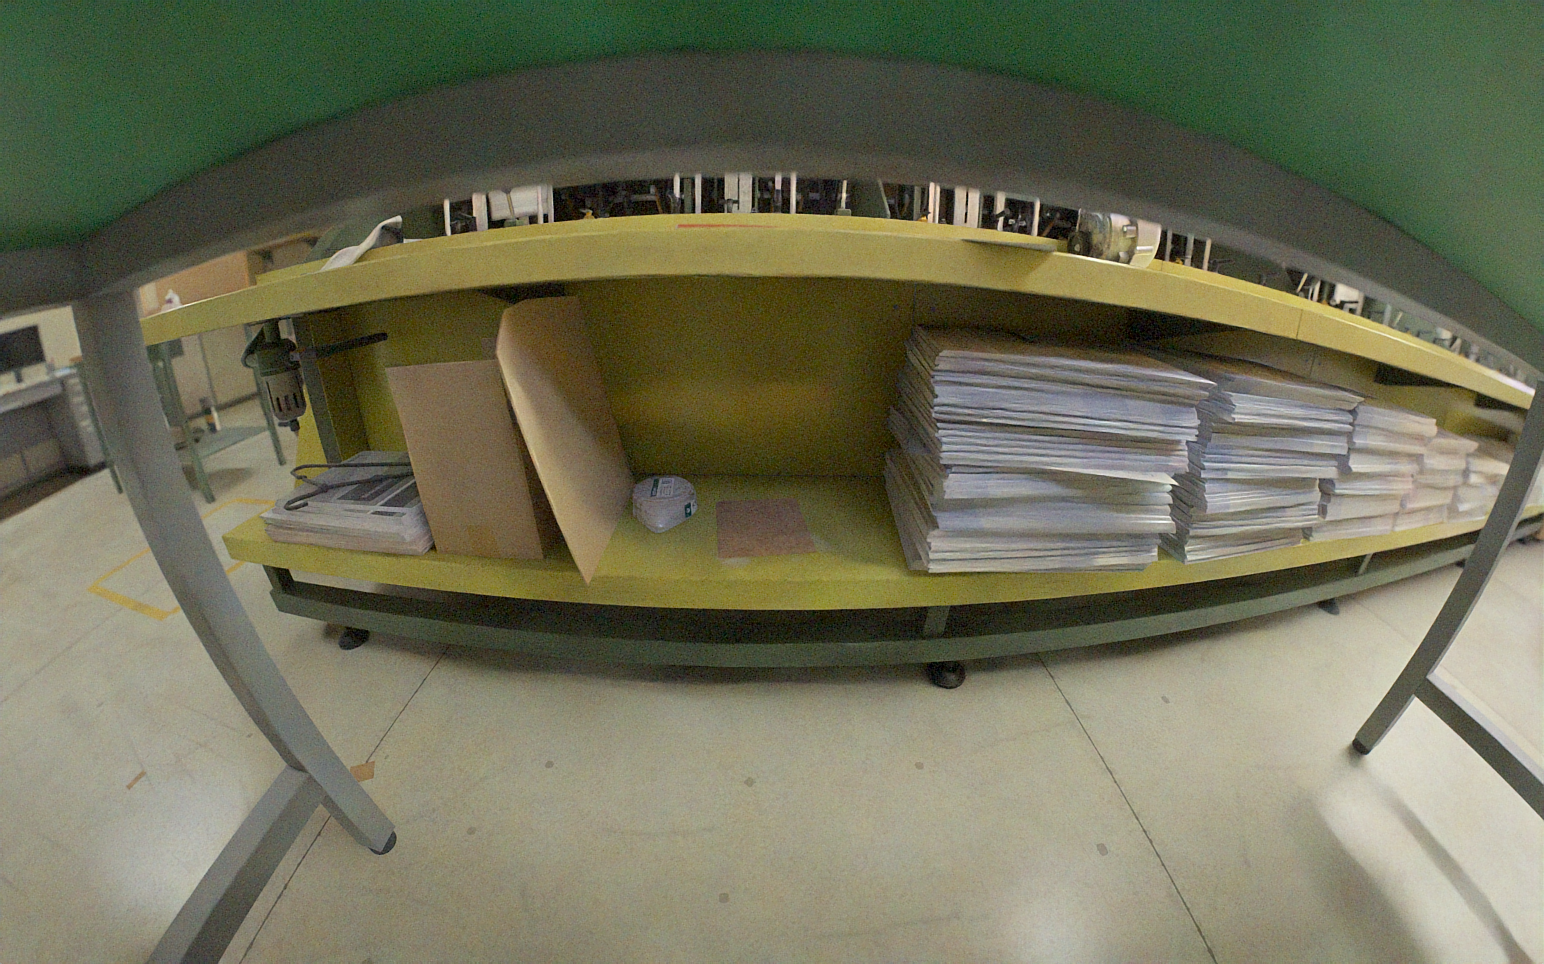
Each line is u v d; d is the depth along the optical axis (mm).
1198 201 172
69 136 60
